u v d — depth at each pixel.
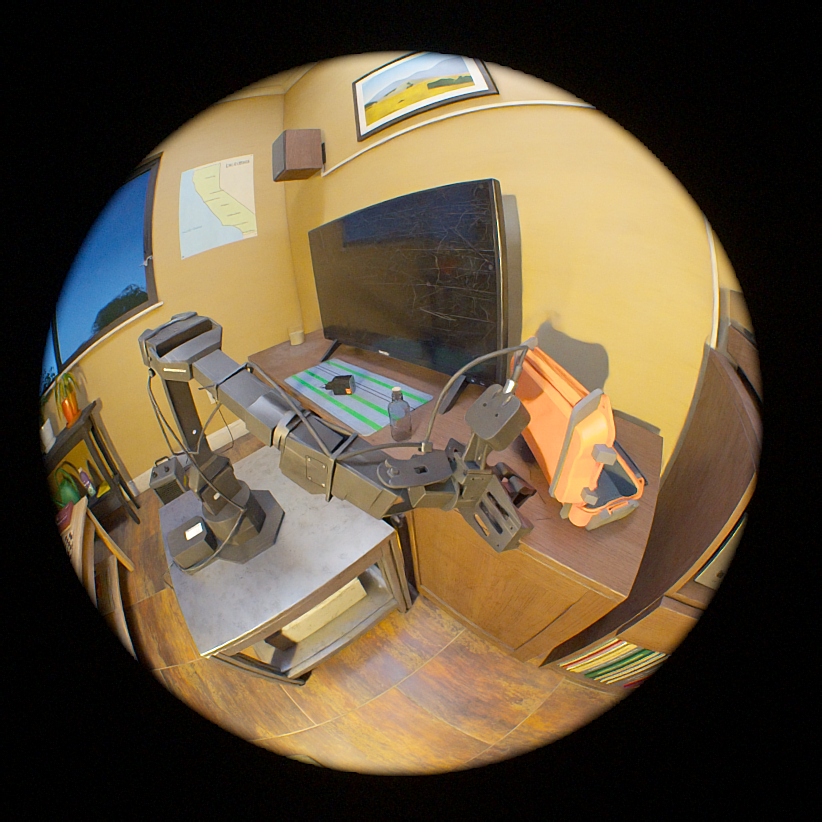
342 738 0.304
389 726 0.363
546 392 0.315
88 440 0.669
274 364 1.019
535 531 0.330
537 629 0.379
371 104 0.538
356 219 0.629
